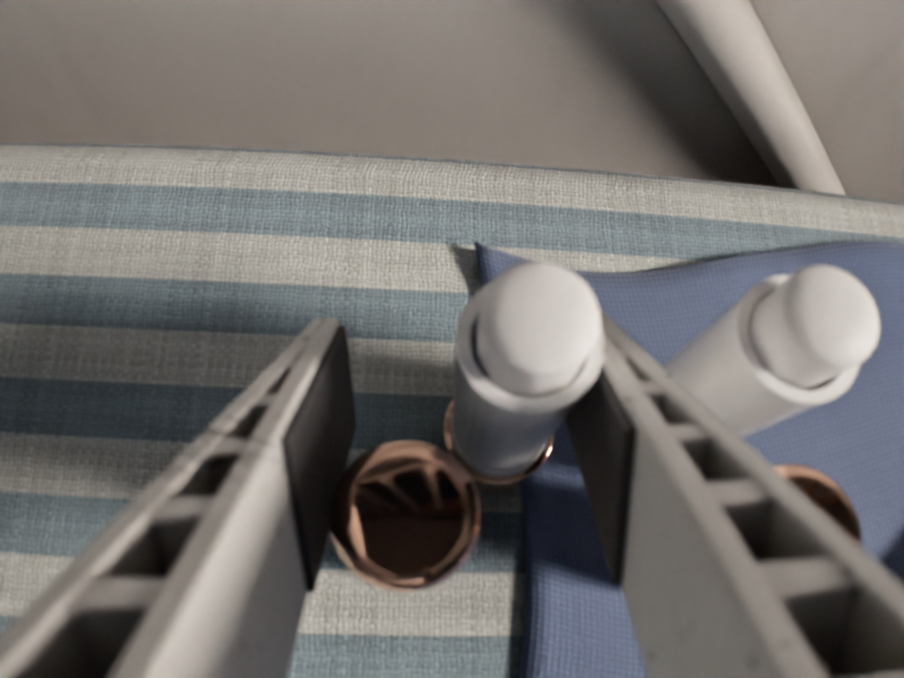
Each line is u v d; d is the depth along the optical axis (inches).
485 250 5.78
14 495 4.85
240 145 7.93
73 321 5.35
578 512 5.23
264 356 5.43
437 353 5.59
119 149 6.02
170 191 5.83
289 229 5.82
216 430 2.53
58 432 5.05
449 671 4.79
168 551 2.05
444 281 5.81
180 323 5.44
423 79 6.85
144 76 6.73
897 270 6.22
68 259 5.52
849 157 7.89
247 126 7.58
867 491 5.55
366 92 7.04
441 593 4.97
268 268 5.68
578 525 5.20
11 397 5.09
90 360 5.26
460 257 5.90
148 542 2.00
